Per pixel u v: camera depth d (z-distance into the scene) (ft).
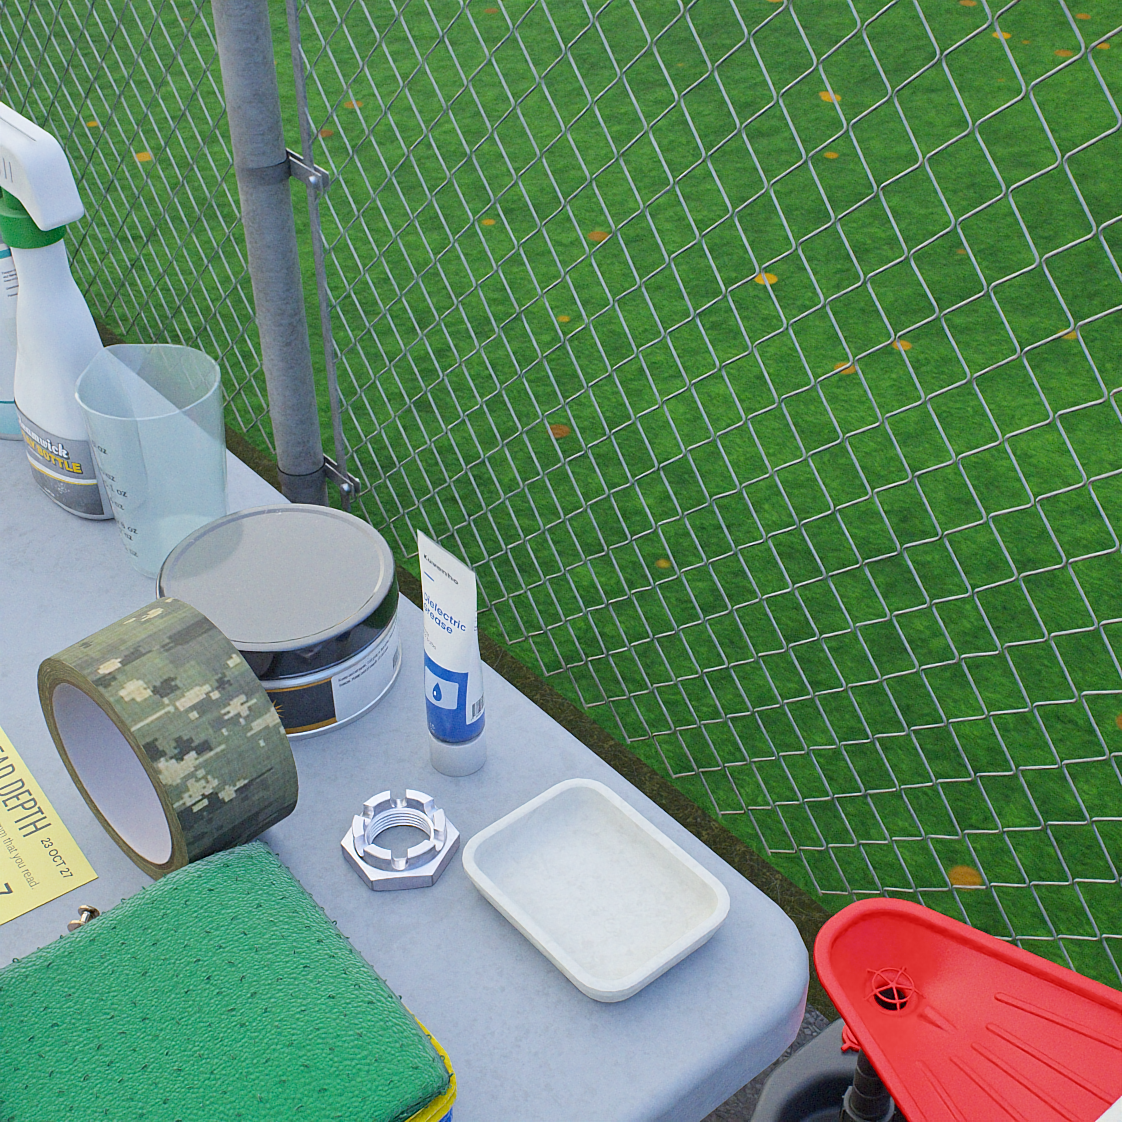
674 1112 2.055
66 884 2.303
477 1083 2.044
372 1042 1.916
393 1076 1.885
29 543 2.941
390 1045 1.918
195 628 2.187
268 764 2.176
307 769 2.484
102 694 2.090
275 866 2.154
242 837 2.215
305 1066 1.882
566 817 2.374
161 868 2.246
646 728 5.705
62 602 2.806
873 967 3.675
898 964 3.678
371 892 2.291
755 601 4.846
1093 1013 3.487
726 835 5.597
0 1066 1.904
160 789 2.091
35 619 2.771
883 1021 3.528
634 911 2.244
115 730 2.376
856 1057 4.229
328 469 6.917
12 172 2.606
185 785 2.095
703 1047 2.084
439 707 2.382
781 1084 4.166
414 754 2.508
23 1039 1.933
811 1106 4.238
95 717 2.350
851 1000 3.529
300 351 6.510
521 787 2.451
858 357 4.081
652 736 5.707
